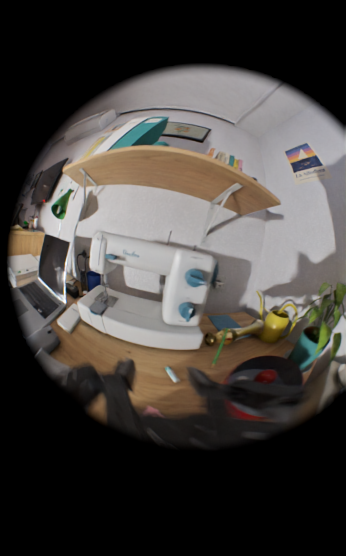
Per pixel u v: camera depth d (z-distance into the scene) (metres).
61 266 0.119
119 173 0.252
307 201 0.305
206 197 0.456
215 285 0.513
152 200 0.419
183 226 0.475
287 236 0.454
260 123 0.283
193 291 0.261
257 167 0.580
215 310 0.565
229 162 0.336
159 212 0.436
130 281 0.424
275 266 0.510
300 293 0.329
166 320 0.251
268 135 0.393
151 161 0.223
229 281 0.571
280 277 0.464
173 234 0.466
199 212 0.489
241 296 0.609
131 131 0.107
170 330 0.234
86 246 0.317
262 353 0.232
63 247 0.131
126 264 0.222
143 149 0.157
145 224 0.424
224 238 0.538
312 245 0.303
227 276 0.564
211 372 0.165
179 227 0.470
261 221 0.607
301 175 0.287
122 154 0.147
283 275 0.449
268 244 0.582
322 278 0.230
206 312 0.550
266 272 0.562
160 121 0.130
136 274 0.431
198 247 0.504
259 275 0.608
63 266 0.127
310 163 0.172
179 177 0.324
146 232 0.429
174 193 0.445
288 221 0.448
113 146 0.107
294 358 0.116
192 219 0.483
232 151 0.505
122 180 0.313
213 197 0.442
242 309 0.626
